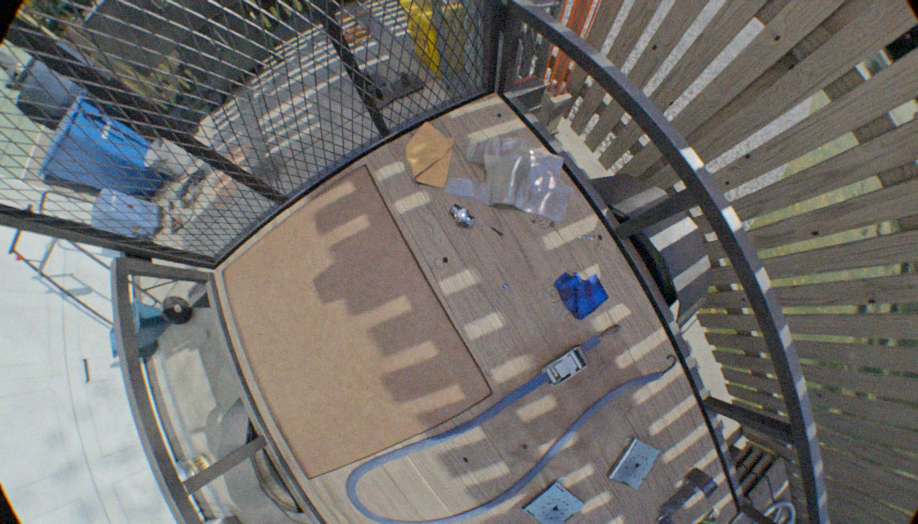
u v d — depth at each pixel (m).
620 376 0.522
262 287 0.586
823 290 0.361
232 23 0.968
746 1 0.244
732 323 0.749
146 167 1.087
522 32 0.950
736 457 0.722
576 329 0.549
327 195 0.621
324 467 0.490
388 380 0.536
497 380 0.533
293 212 0.623
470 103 0.675
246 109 1.377
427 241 0.597
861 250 0.241
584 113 1.011
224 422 0.521
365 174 0.633
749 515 0.351
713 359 0.957
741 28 0.293
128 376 0.253
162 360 1.031
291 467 0.493
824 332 0.374
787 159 0.358
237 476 0.419
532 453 0.494
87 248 0.823
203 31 0.878
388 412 0.521
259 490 0.404
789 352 0.230
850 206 0.245
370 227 0.602
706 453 0.456
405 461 0.498
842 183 0.248
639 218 0.473
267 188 0.544
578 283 0.537
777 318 0.243
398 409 0.522
